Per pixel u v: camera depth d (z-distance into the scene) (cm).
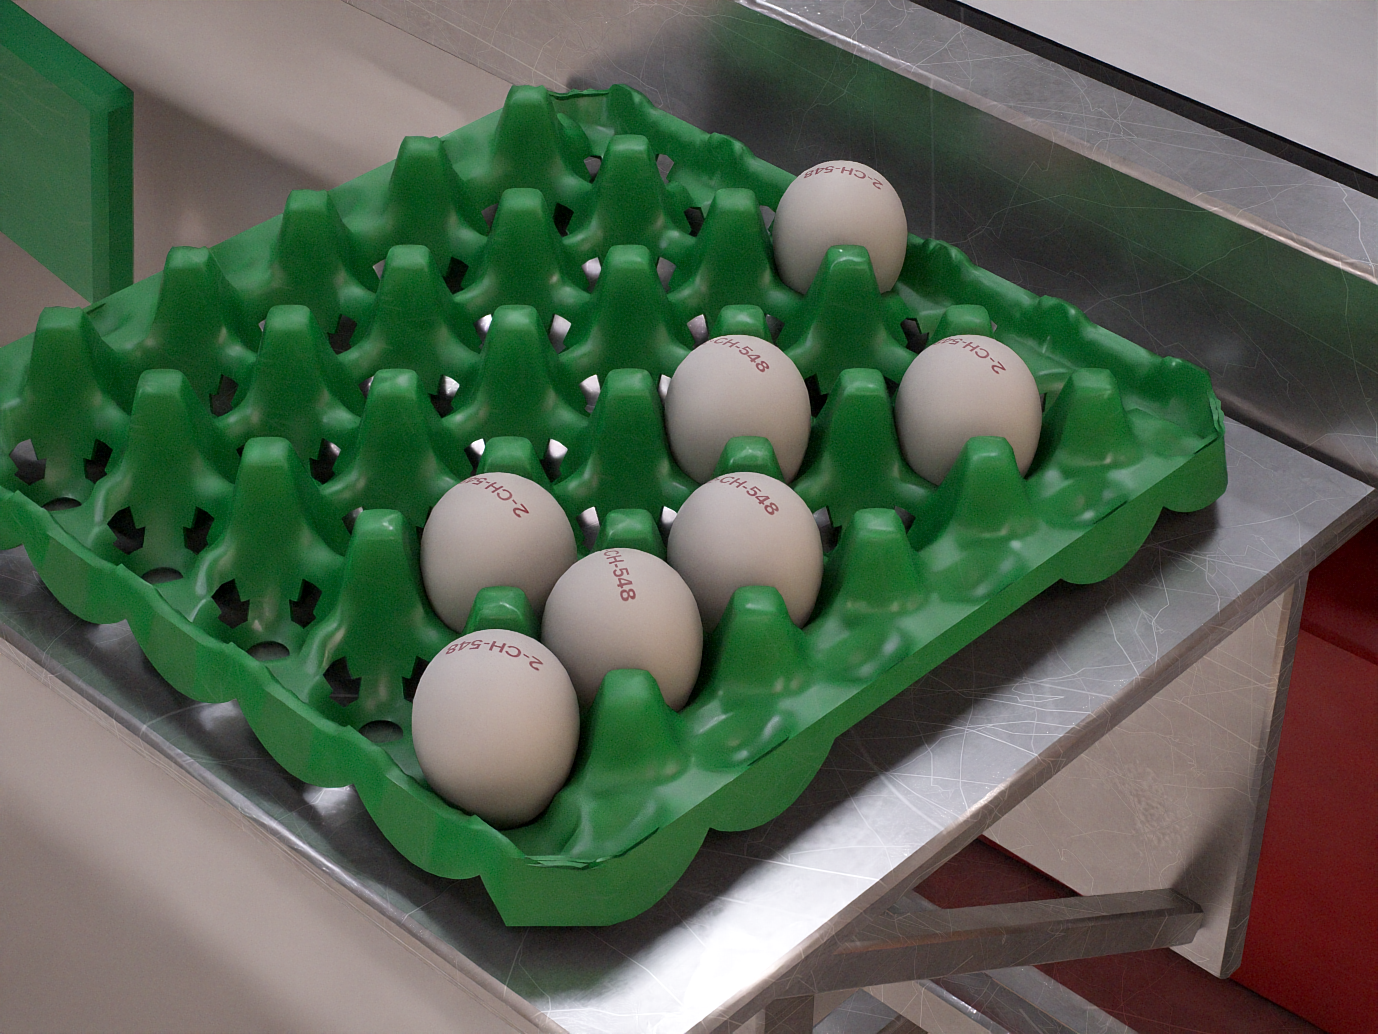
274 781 78.9
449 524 79.3
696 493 80.5
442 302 91.1
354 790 78.7
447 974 74.4
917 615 80.5
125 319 92.1
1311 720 112.4
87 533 84.9
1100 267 94.5
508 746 73.7
